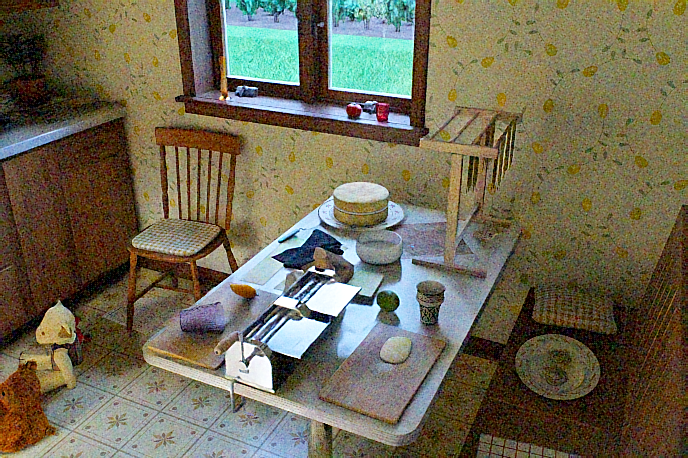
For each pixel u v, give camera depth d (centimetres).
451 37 242.5
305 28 280.5
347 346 170.8
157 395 266.6
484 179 232.1
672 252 213.1
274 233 316.1
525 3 226.9
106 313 320.7
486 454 181.4
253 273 205.3
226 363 156.3
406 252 218.3
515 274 269.3
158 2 292.5
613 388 208.3
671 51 213.5
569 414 197.3
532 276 266.4
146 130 325.6
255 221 318.3
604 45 221.4
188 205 311.2
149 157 331.9
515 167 251.5
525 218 257.9
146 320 315.8
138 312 322.1
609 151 234.2
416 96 256.2
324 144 284.3
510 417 196.0
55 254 302.4
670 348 162.3
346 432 247.8
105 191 323.6
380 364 161.7
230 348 153.6
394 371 159.2
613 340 231.9
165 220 308.8
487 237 228.4
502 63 238.2
